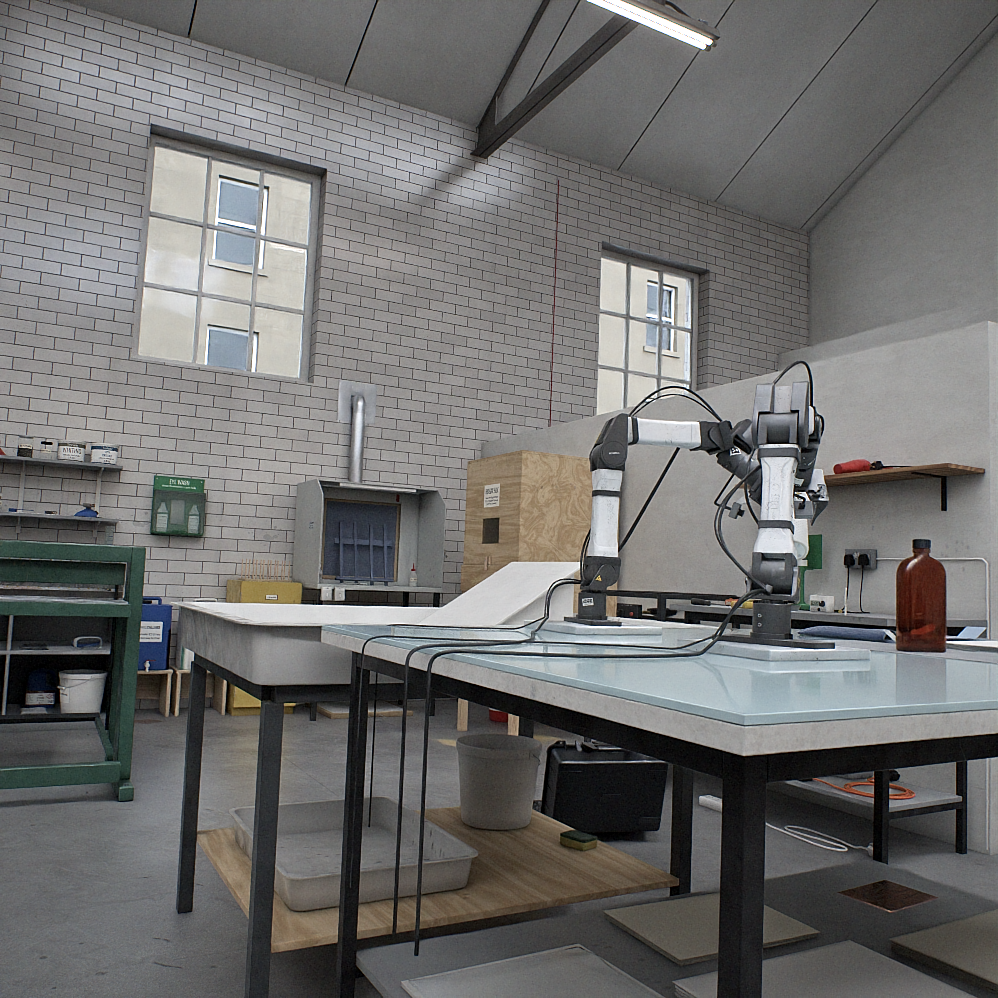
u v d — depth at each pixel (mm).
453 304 7337
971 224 7812
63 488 5848
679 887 2328
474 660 1211
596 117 7694
